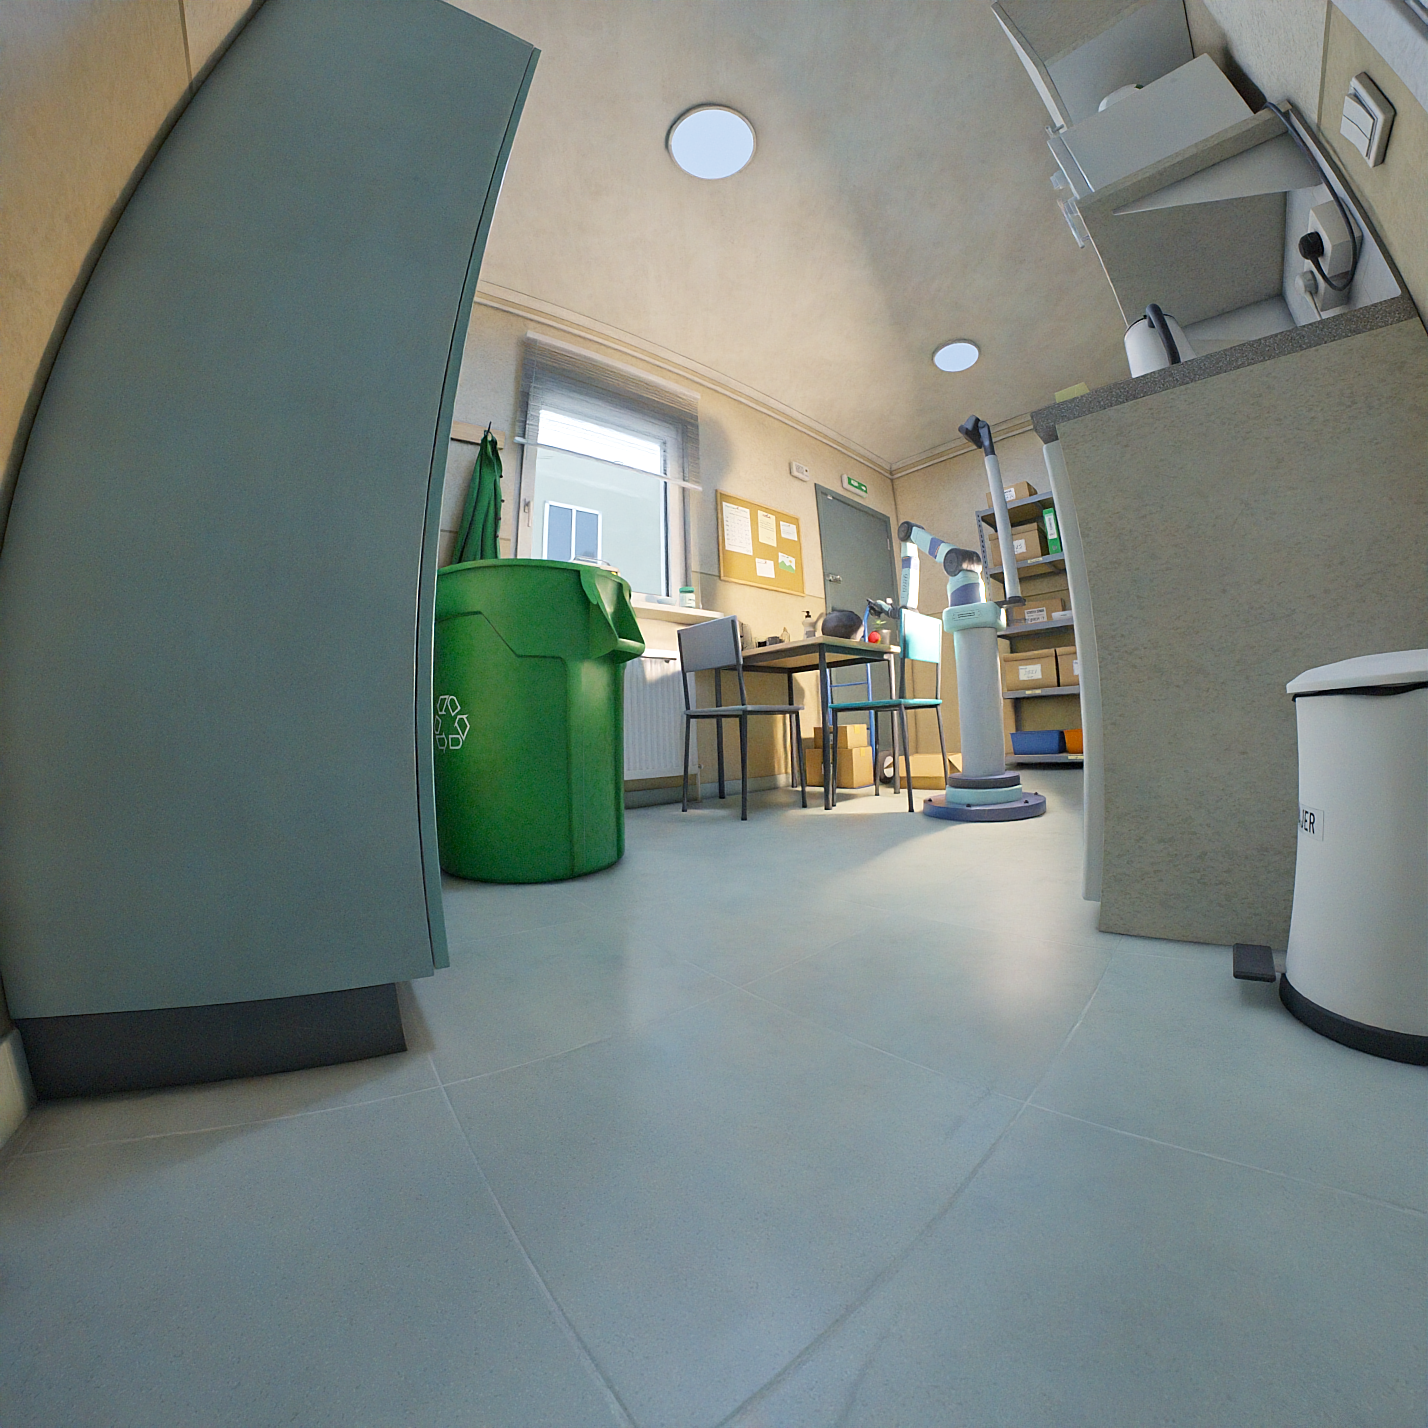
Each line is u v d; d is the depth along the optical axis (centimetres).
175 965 33.6
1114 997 48.3
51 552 28.9
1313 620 45.1
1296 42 24.9
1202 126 45.1
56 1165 17.8
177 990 33.2
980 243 184.2
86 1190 17.2
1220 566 55.3
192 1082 32.0
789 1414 13.1
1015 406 319.6
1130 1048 38.2
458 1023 54.4
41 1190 15.6
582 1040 52.9
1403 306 29.8
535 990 65.1
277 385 43.0
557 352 237.4
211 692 39.2
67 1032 25.5
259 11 32.8
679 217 182.5
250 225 38.5
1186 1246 16.6
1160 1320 13.1
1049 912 79.2
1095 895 70.5
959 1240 22.7
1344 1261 11.4
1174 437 58.6
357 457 49.1
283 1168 26.1
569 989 65.9
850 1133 35.8
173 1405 8.7
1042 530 308.4
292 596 44.8
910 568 220.4
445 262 55.0
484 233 58.5
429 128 51.7
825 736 219.3
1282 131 35.9
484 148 57.7
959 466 377.9
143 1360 9.8
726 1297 20.7
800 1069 46.4
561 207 171.2
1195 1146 23.7
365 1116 34.9
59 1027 25.2
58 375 27.7
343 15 40.3
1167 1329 12.5
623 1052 50.7
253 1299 15.1
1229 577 54.3
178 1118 27.2
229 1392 10.1
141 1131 24.2
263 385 42.0
